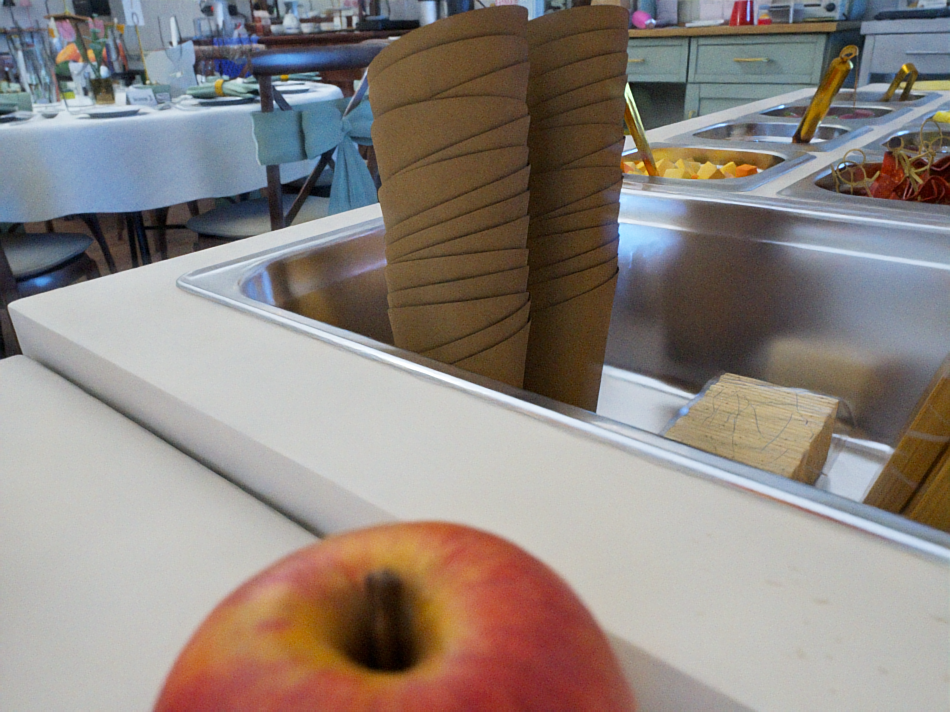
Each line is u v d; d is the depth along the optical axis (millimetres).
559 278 398
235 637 87
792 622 145
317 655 84
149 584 189
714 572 159
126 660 166
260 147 1551
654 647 140
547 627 86
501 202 312
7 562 199
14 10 6159
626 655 144
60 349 313
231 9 5204
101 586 189
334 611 92
